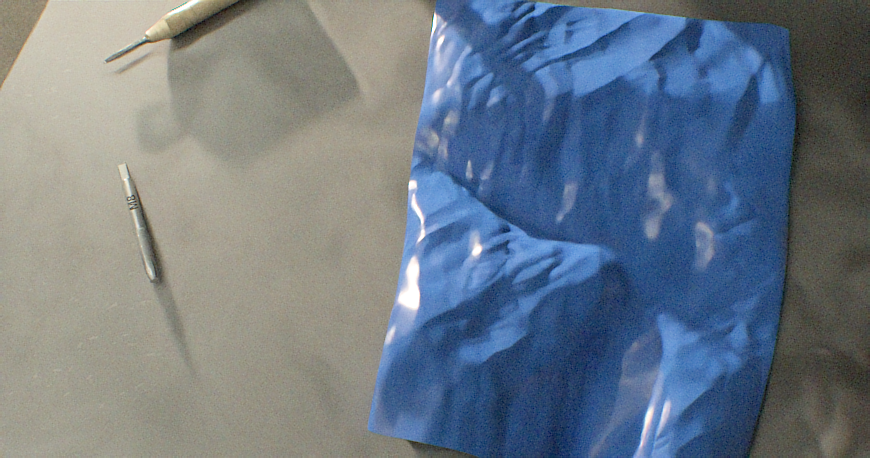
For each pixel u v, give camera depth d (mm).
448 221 526
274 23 599
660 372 499
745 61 570
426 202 538
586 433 499
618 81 556
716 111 551
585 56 570
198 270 540
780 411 505
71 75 587
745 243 528
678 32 580
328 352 521
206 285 537
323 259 541
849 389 508
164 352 523
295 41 594
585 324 503
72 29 599
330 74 585
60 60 591
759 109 553
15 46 1673
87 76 587
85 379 518
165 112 577
